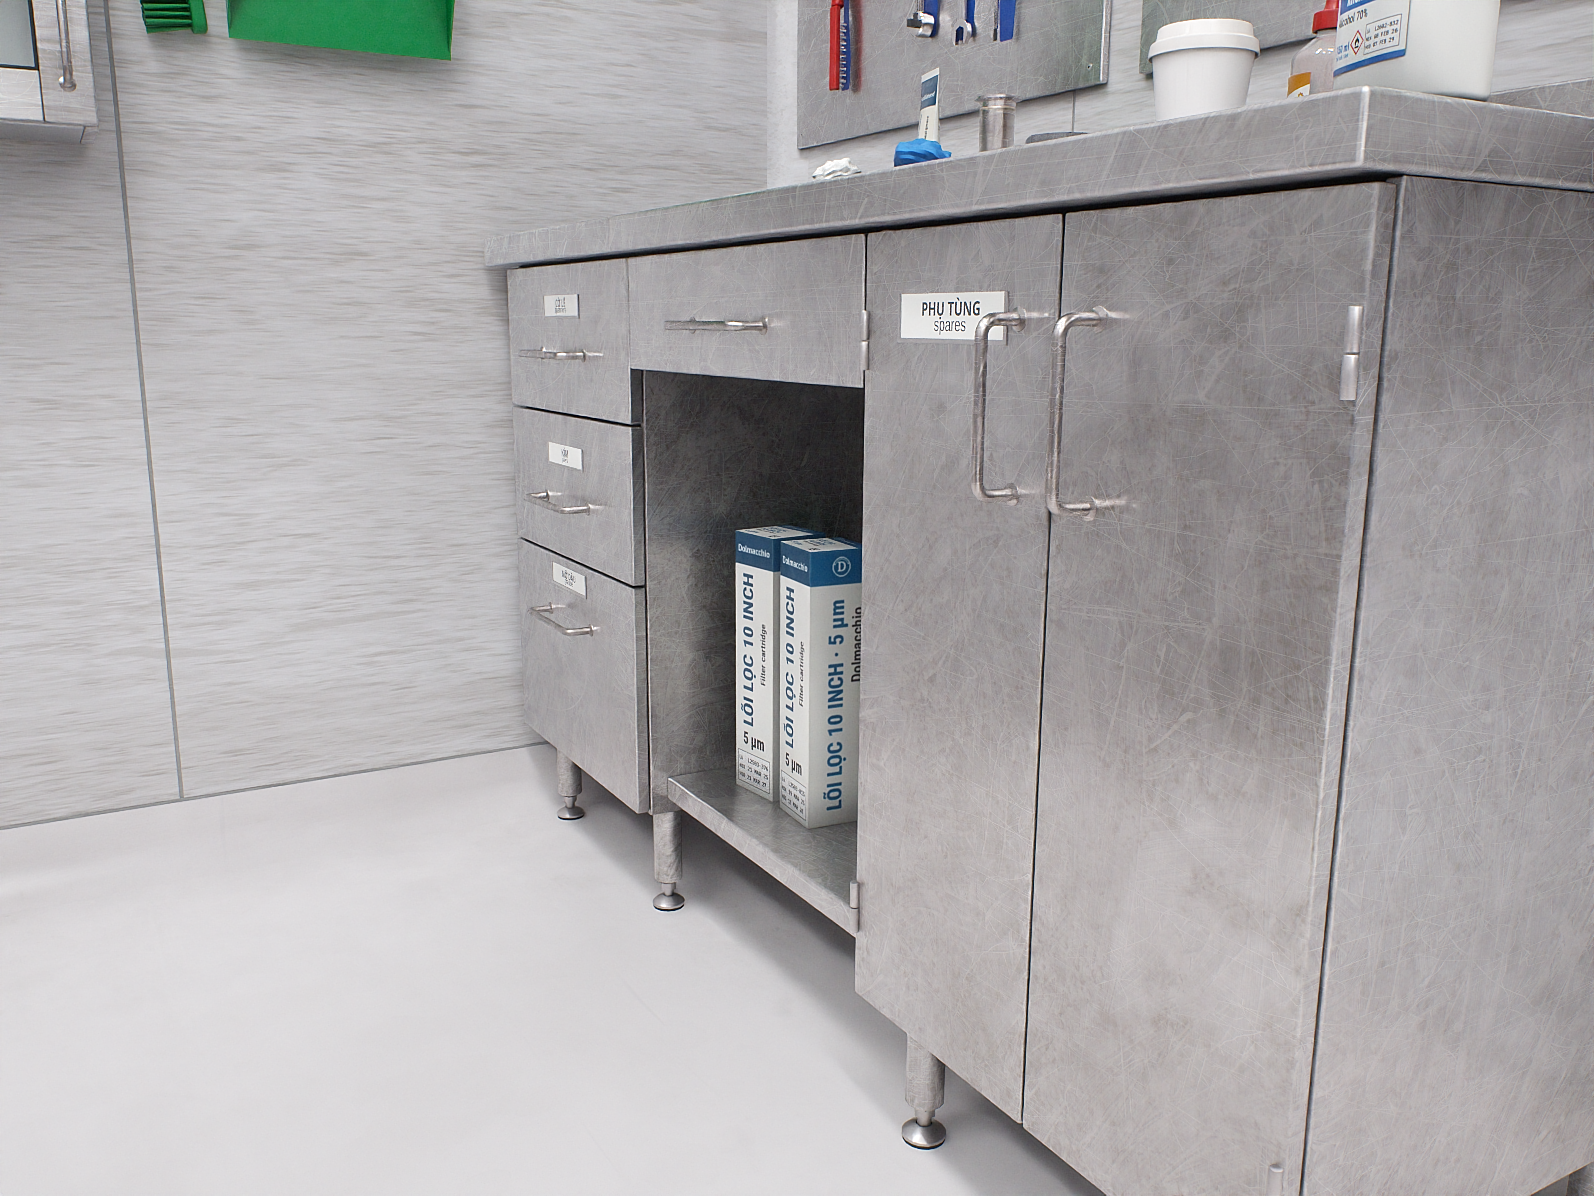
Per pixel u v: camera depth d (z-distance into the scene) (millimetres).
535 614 1864
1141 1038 915
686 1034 1469
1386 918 816
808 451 1729
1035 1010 1016
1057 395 871
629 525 1629
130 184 1721
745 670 1637
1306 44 1313
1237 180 738
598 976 1598
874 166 1987
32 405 1711
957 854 1086
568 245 1634
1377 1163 861
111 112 1696
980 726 1041
